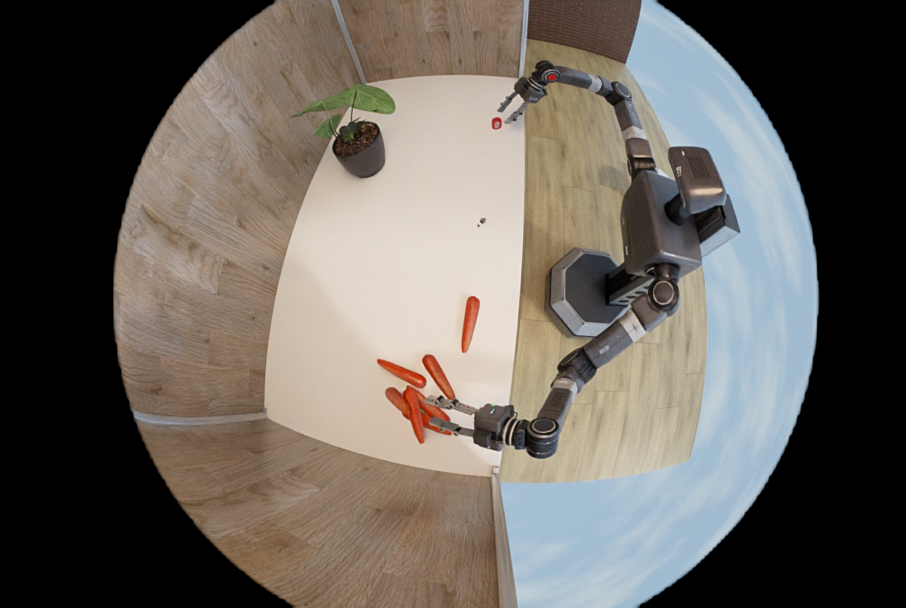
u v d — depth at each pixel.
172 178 0.289
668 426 1.410
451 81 1.088
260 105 0.532
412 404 0.712
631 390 1.499
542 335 1.613
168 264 0.354
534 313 1.643
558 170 1.859
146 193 0.190
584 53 2.346
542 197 1.811
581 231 1.743
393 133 1.013
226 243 0.590
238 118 0.463
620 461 1.393
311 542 0.243
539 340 1.607
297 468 0.504
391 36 0.822
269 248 0.812
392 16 0.685
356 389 0.798
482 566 0.278
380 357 0.817
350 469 0.609
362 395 0.793
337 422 0.776
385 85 1.117
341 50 0.801
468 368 0.798
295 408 0.789
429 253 0.880
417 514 0.448
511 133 0.980
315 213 0.946
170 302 0.373
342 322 0.846
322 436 0.766
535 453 0.507
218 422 0.513
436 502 0.520
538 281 1.684
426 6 0.640
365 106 0.751
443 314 0.836
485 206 0.907
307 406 0.790
